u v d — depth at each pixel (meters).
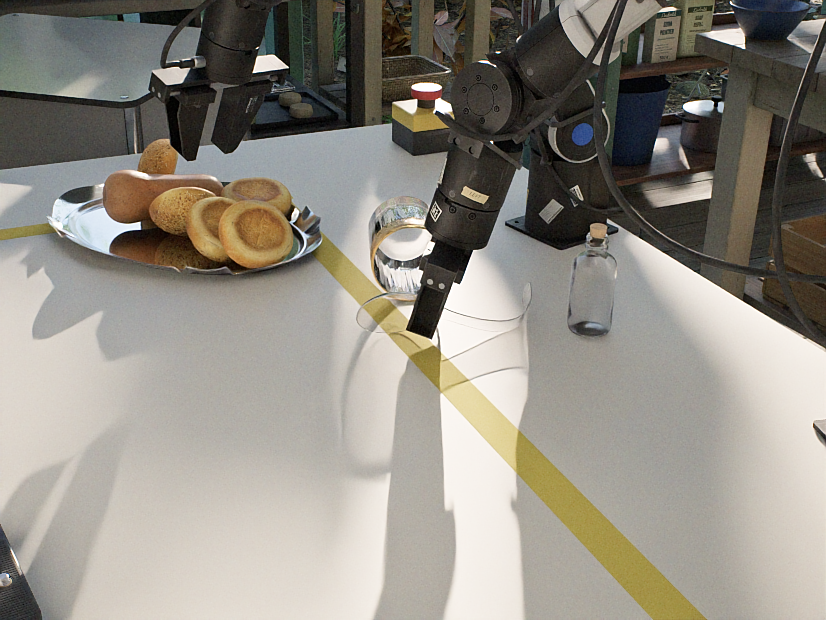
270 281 1.124
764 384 0.954
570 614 0.698
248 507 0.791
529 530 0.772
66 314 1.054
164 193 1.179
